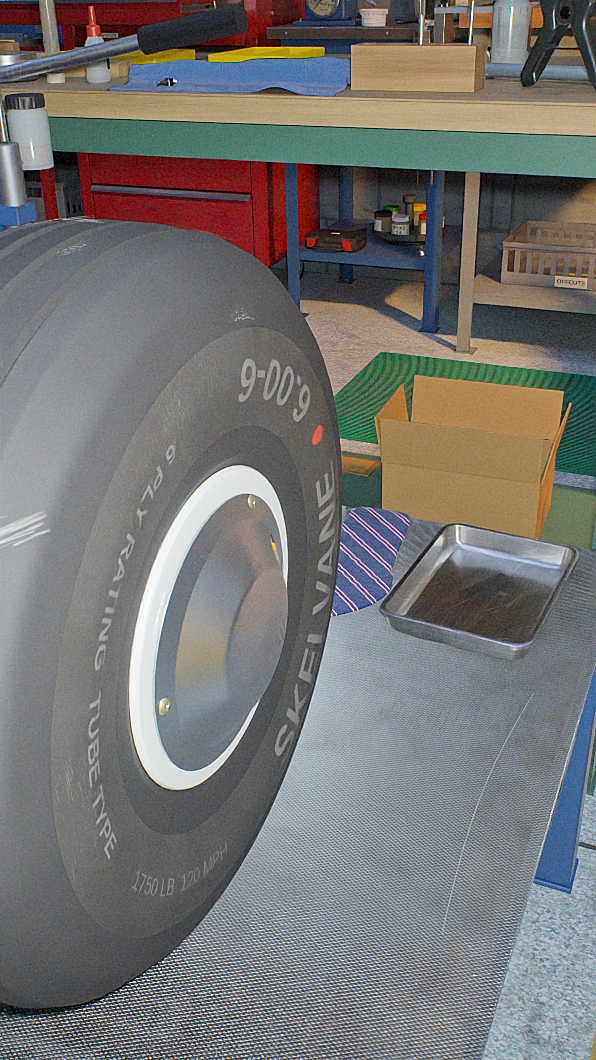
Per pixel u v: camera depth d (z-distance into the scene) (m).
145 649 0.509
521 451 1.471
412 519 1.164
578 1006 1.122
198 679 0.541
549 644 0.946
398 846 0.734
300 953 0.656
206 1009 0.623
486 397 1.647
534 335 3.126
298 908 0.688
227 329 0.523
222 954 0.657
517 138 1.066
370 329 3.211
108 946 0.521
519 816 0.757
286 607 0.617
